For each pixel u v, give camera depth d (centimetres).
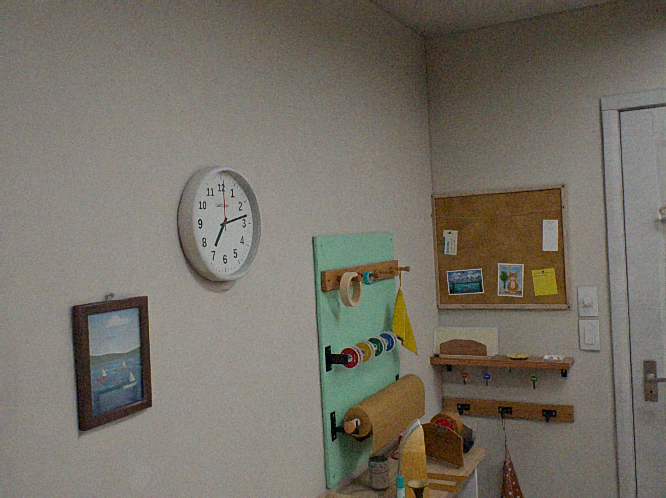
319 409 182.0
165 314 128.7
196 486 134.9
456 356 261.3
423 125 268.5
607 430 247.5
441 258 273.1
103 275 115.1
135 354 119.8
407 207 248.6
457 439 202.2
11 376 98.5
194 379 135.6
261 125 161.7
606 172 242.4
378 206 224.1
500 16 250.2
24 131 102.2
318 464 180.3
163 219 129.3
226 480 143.8
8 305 98.5
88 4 114.5
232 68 151.8
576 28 246.3
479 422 270.0
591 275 247.7
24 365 100.6
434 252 273.8
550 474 257.8
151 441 124.0
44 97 105.7
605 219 244.6
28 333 101.4
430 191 273.1
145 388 121.0
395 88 242.4
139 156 124.1
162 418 126.8
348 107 206.1
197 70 140.4
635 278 241.0
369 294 211.3
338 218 196.9
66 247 108.4
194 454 134.7
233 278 142.1
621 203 241.8
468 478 221.3
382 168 228.5
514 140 258.6
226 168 141.0
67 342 107.8
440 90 271.4
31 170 103.0
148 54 127.3
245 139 155.3
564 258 250.2
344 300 183.3
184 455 132.0
